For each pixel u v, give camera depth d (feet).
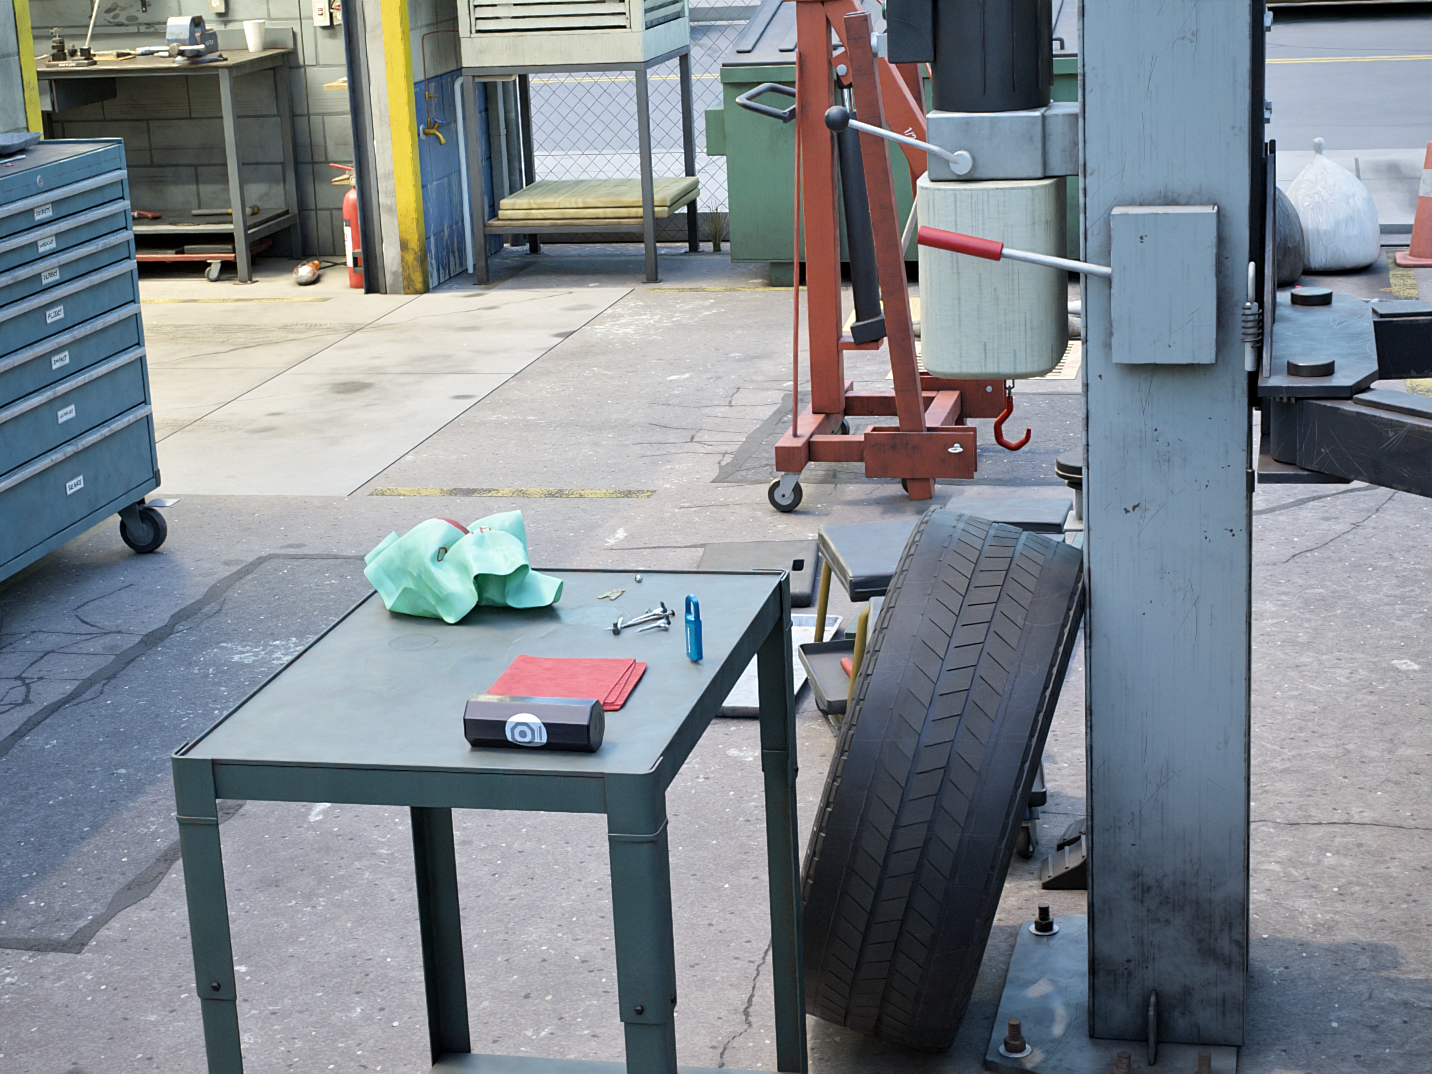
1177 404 11.297
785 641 10.288
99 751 16.961
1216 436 11.297
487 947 13.674
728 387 27.004
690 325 30.466
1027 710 11.050
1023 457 23.473
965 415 23.708
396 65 32.693
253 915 14.231
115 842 15.382
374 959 13.594
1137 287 11.011
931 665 11.132
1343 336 11.544
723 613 9.891
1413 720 16.337
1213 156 10.979
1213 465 11.335
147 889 14.651
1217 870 11.833
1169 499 11.418
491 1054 11.242
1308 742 16.048
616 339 29.847
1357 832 14.617
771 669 10.493
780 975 10.843
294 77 36.333
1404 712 16.487
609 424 25.589
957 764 10.990
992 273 11.462
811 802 15.472
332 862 14.919
